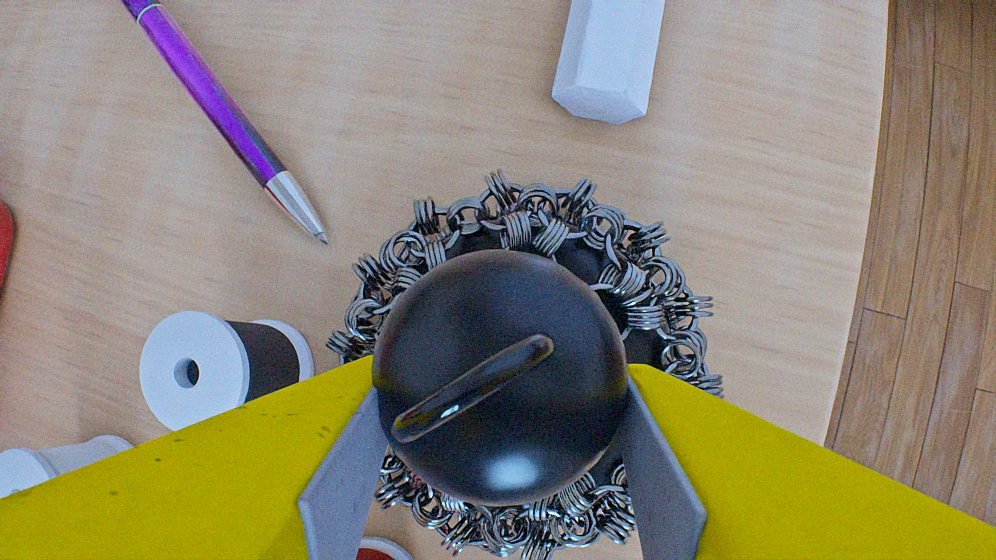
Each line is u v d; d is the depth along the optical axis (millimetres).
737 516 56
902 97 888
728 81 171
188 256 181
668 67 173
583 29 155
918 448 825
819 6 171
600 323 90
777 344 161
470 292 89
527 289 88
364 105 181
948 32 890
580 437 86
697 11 174
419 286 94
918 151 876
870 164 164
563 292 90
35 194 191
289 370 159
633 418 92
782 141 167
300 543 59
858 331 857
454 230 145
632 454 91
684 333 138
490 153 175
